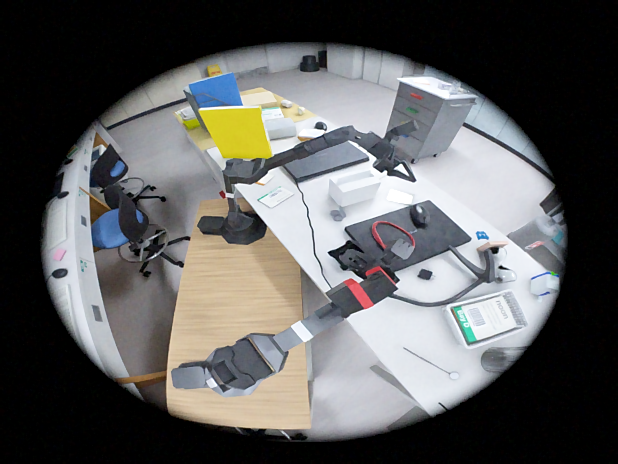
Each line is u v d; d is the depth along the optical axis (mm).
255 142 980
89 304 857
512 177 2134
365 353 1337
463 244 755
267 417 598
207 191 2202
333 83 3663
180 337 751
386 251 479
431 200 884
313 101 3223
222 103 1079
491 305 616
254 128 900
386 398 1176
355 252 506
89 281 951
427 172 2201
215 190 2202
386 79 3345
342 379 1259
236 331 758
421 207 792
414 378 546
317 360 1330
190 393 642
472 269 674
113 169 1628
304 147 525
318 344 1385
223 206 1083
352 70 3554
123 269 1756
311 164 998
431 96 1542
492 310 607
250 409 613
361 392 1208
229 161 616
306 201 912
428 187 924
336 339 1396
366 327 633
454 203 870
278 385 655
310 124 1248
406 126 418
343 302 387
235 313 794
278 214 882
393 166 492
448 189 2059
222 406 619
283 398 632
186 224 1981
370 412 1135
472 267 677
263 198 927
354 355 1334
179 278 1689
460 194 2018
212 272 889
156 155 2648
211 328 766
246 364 373
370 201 895
